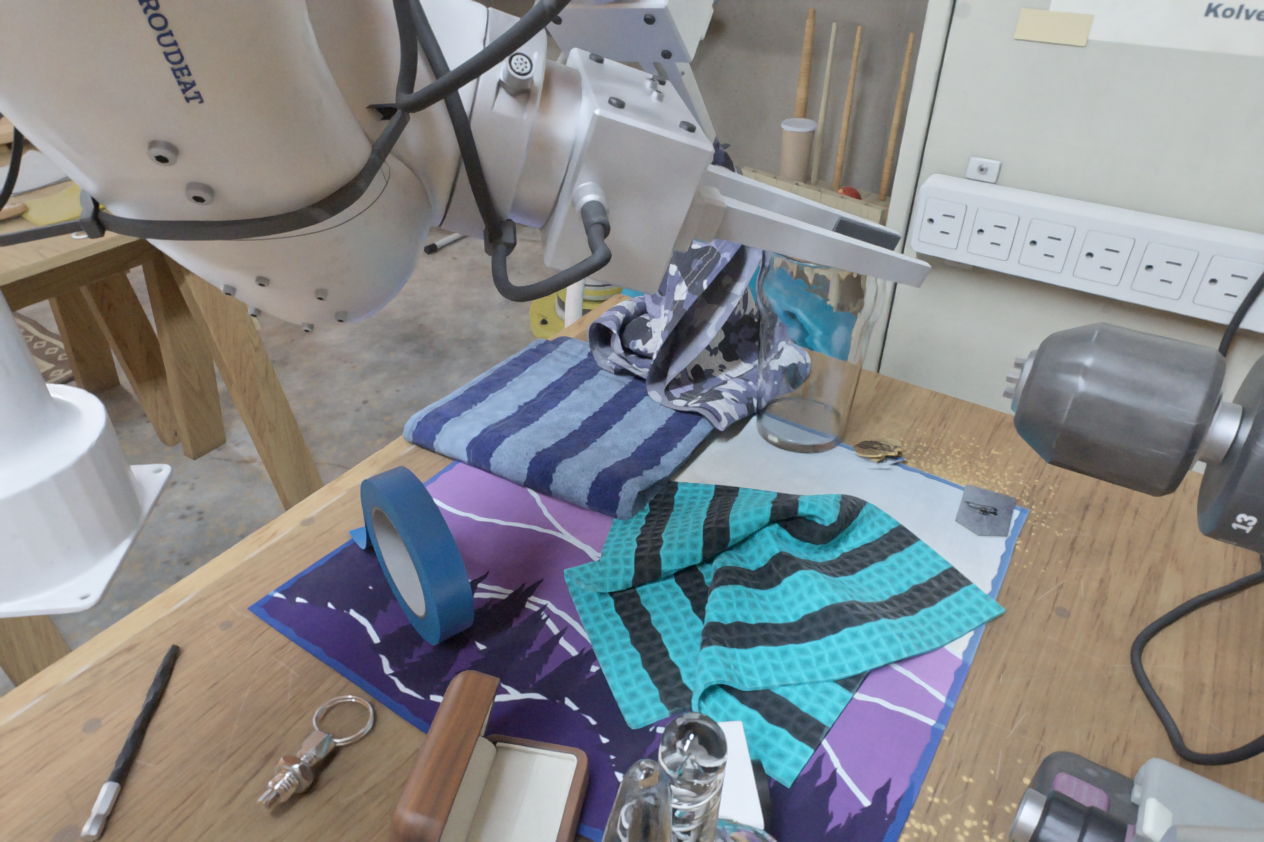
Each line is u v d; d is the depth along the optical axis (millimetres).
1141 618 490
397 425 2176
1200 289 554
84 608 488
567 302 1330
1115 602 499
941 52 602
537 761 395
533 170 293
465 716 354
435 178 280
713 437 626
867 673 452
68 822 389
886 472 593
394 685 447
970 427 640
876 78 2302
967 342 691
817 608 468
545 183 296
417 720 430
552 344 712
